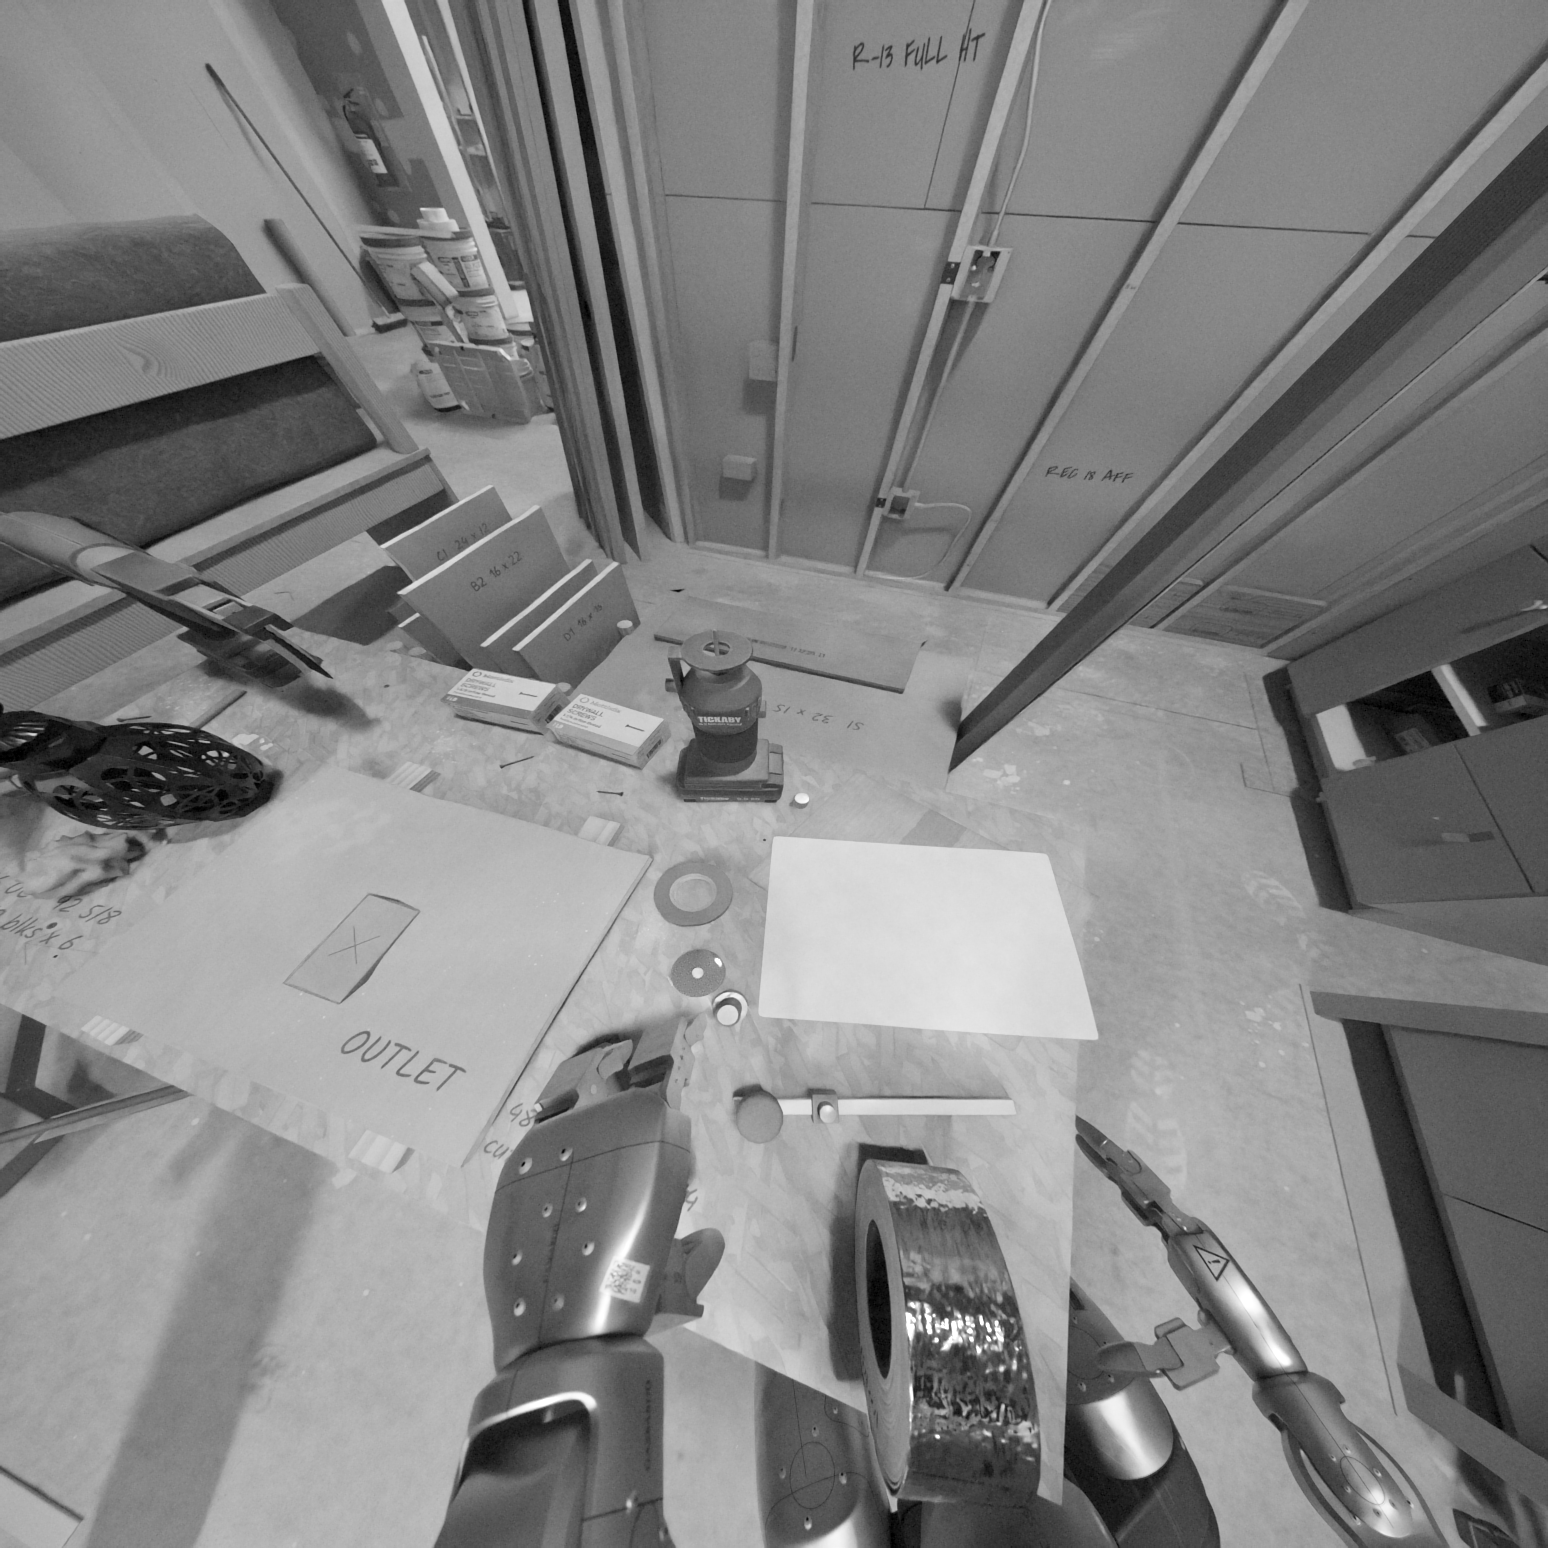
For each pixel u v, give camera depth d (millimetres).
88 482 695
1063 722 1613
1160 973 1134
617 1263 171
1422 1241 862
